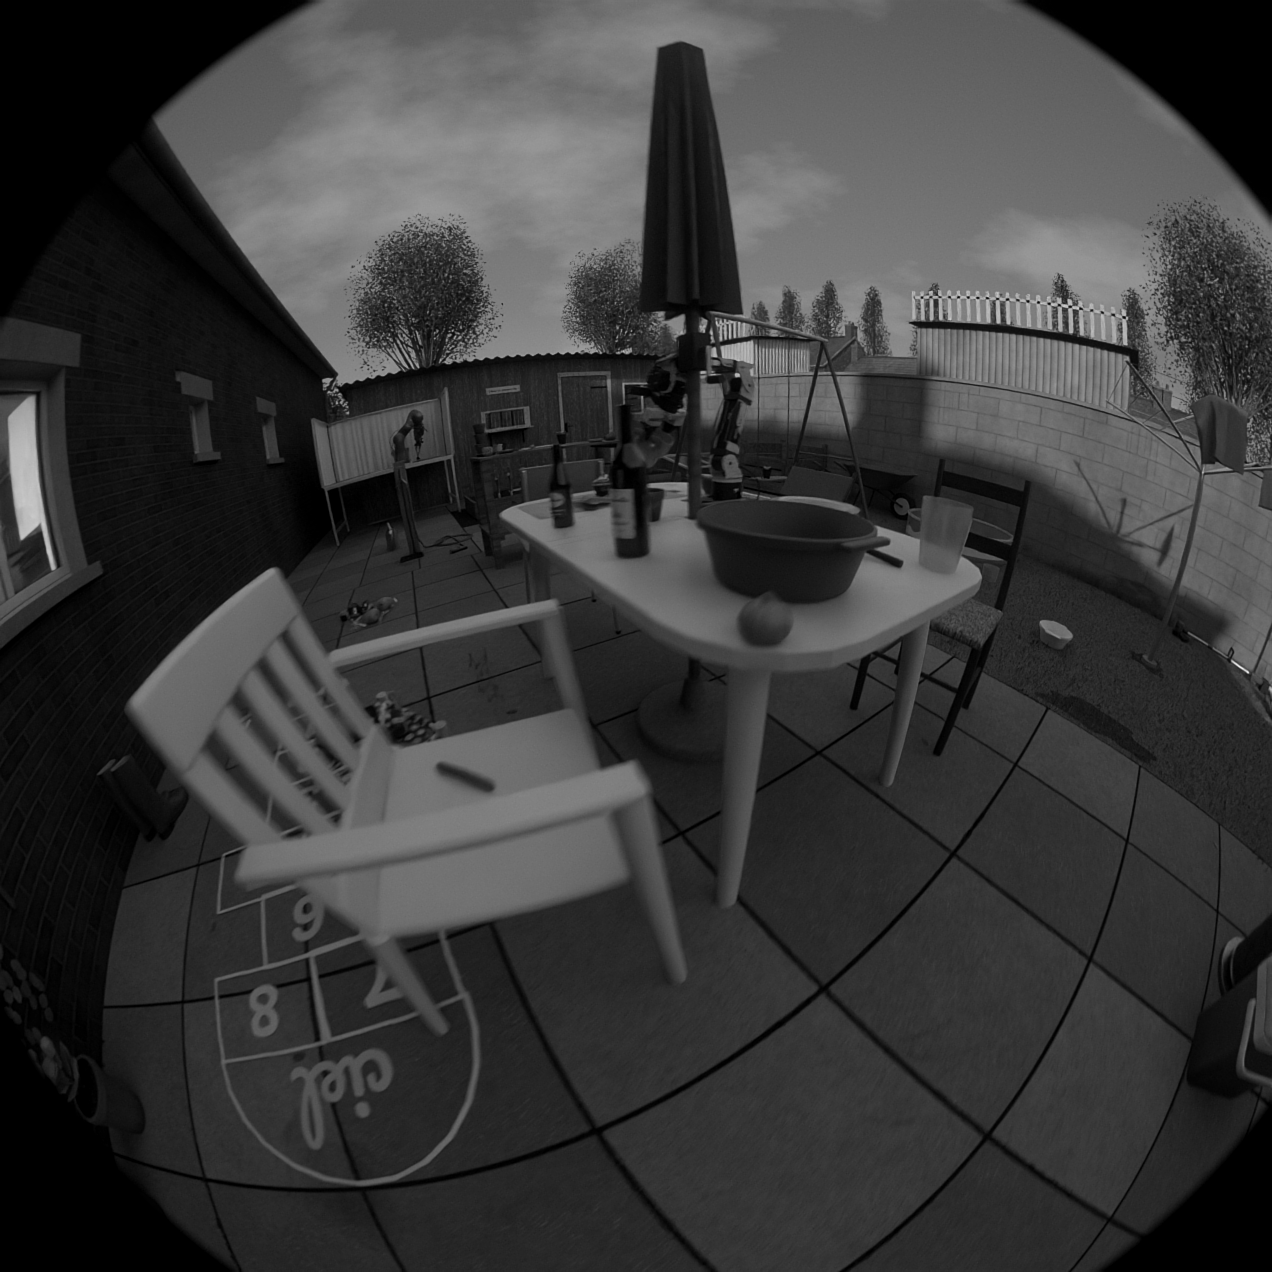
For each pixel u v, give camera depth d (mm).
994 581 2800
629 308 14915
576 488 1732
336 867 312
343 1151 282
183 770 241
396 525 5409
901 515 4529
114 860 548
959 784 1169
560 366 6406
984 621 1172
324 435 4520
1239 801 643
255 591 467
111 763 661
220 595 2096
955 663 1797
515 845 608
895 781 1217
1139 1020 332
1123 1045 307
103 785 620
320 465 4091
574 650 1993
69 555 534
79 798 452
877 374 4337
